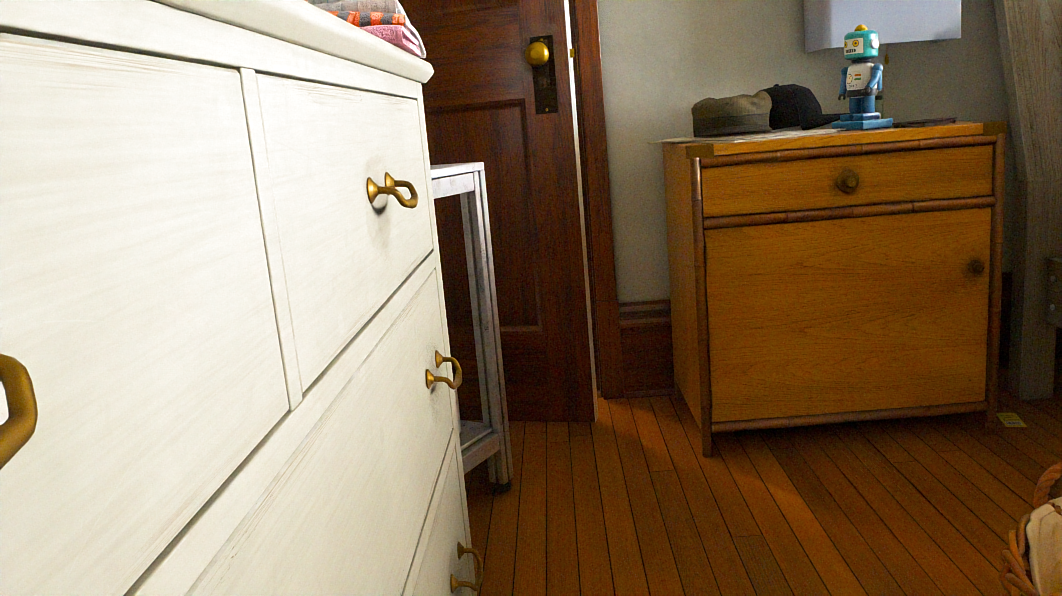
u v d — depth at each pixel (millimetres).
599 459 1907
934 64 2114
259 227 420
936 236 1755
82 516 247
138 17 305
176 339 319
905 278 1776
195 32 356
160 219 314
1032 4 1929
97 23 276
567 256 2030
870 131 1714
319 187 536
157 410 300
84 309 258
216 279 362
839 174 1734
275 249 441
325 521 491
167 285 315
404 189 846
